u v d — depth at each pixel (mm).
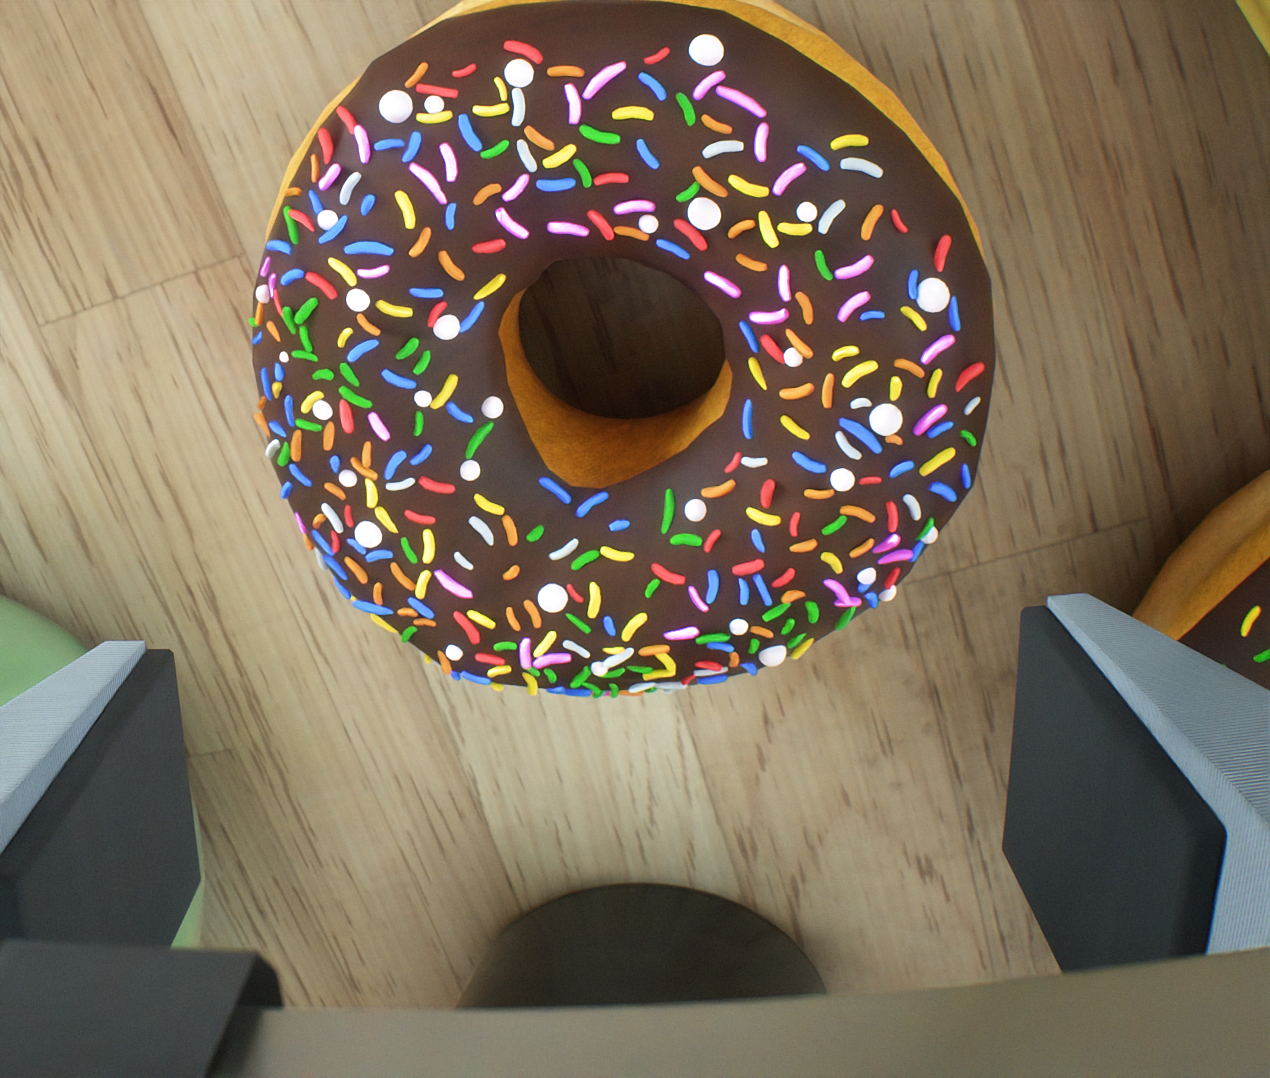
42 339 270
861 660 237
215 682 283
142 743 94
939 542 226
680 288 228
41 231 263
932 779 239
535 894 275
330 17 233
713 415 202
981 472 220
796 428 180
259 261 251
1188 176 194
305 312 201
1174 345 202
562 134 180
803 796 249
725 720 249
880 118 174
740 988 234
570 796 265
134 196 254
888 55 205
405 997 295
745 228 175
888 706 238
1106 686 77
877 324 171
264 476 264
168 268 257
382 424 203
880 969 255
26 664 261
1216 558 190
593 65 179
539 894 275
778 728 246
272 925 300
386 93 191
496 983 251
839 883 252
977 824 239
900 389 171
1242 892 57
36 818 79
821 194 171
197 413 264
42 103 254
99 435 273
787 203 172
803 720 244
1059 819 81
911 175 172
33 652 266
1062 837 80
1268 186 190
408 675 268
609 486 205
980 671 230
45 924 75
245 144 245
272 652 276
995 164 204
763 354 182
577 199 184
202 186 250
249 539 269
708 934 246
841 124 172
